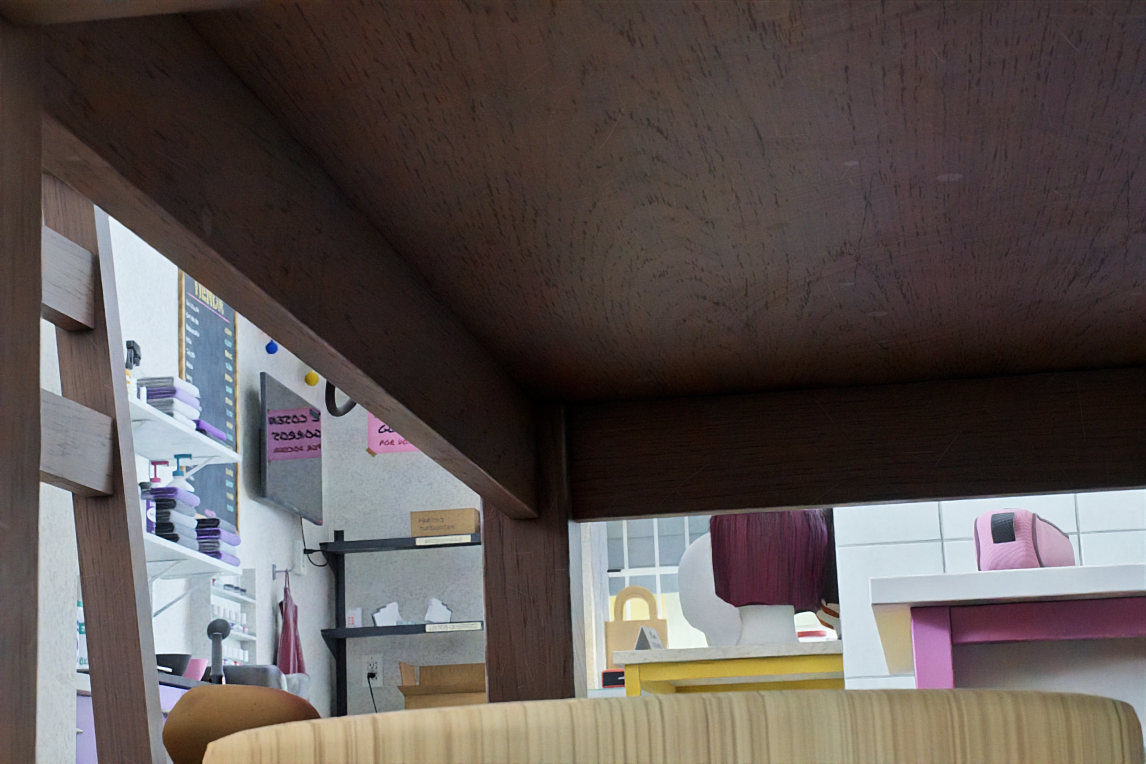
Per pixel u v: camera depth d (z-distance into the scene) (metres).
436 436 1.238
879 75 0.930
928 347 1.448
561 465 1.556
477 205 1.091
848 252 1.207
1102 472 1.523
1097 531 2.606
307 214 0.991
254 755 0.688
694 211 1.117
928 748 0.638
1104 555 2.598
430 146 0.998
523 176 1.048
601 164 1.034
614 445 1.574
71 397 1.496
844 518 2.649
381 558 8.787
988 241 1.196
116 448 1.487
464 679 8.569
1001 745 0.651
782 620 4.061
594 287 1.259
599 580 8.703
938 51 0.905
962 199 1.116
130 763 1.445
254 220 0.907
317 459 8.376
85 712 4.569
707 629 4.550
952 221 1.155
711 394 1.570
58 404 1.409
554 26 0.860
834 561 4.213
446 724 0.641
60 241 1.463
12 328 0.599
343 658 8.699
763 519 4.041
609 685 8.159
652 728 0.625
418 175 1.040
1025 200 1.122
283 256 0.947
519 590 1.544
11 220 0.604
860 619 2.624
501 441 1.429
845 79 0.933
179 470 6.516
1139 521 2.600
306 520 8.522
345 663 8.694
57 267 1.455
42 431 1.384
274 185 0.941
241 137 0.898
